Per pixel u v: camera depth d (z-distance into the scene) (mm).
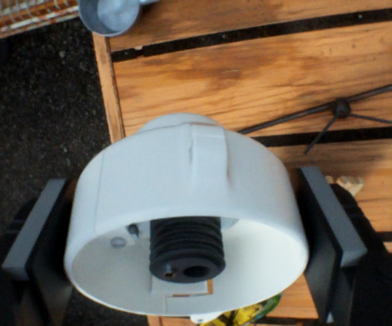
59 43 1293
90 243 106
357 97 302
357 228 85
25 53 1341
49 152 1419
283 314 377
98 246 109
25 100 1396
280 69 319
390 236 326
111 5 343
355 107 308
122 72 364
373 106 304
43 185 1468
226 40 327
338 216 83
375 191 320
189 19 332
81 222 79
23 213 95
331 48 302
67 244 82
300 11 302
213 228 95
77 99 1327
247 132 337
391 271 64
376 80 298
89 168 89
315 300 87
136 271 117
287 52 314
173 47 343
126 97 369
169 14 336
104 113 1306
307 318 371
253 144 87
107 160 84
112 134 385
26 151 1456
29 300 74
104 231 74
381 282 64
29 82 1373
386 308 59
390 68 292
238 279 116
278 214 77
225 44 328
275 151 339
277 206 78
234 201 73
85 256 101
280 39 313
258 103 332
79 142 1368
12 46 1357
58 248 88
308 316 370
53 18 454
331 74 308
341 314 74
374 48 292
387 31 286
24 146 1453
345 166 323
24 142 1444
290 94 322
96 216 75
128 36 353
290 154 335
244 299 111
